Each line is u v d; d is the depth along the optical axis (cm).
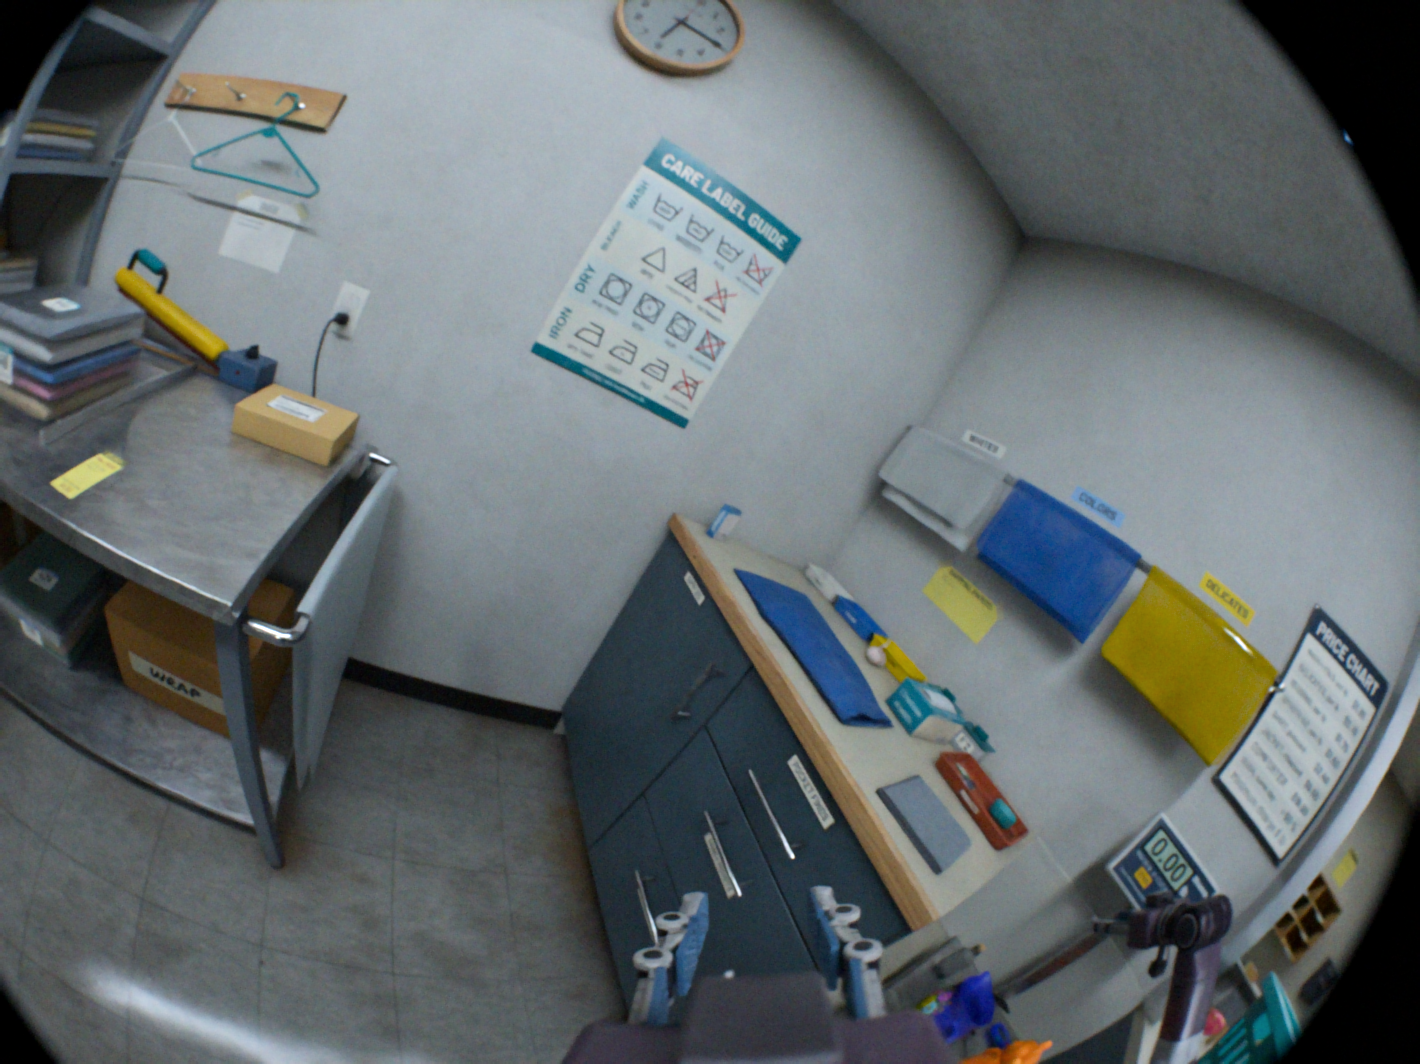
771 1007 6.2
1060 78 35.6
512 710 144.0
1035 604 80.9
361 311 74.3
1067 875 54.8
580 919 95.7
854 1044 5.7
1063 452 87.7
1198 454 53.4
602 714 123.3
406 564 107.6
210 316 59.2
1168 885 29.6
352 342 77.2
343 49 37.7
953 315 113.5
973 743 88.9
